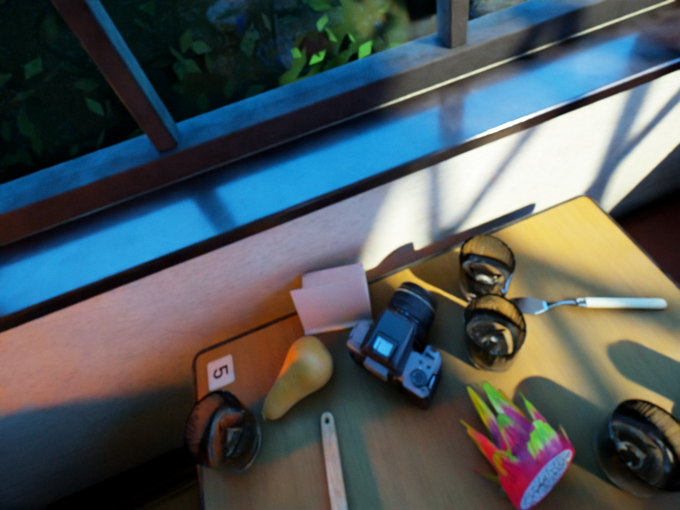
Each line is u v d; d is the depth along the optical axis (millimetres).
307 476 543
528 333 615
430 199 721
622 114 744
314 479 540
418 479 521
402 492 516
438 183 699
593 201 745
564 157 774
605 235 697
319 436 571
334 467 536
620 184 921
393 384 574
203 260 631
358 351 576
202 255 623
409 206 715
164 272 620
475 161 693
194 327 741
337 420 581
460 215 788
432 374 555
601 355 579
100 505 1103
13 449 811
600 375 563
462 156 672
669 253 922
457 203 757
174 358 787
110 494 1075
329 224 675
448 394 579
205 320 738
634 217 1003
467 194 749
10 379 666
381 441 555
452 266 707
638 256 664
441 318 651
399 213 718
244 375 644
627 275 647
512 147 701
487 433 541
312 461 553
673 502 469
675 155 917
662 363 560
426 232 787
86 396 773
